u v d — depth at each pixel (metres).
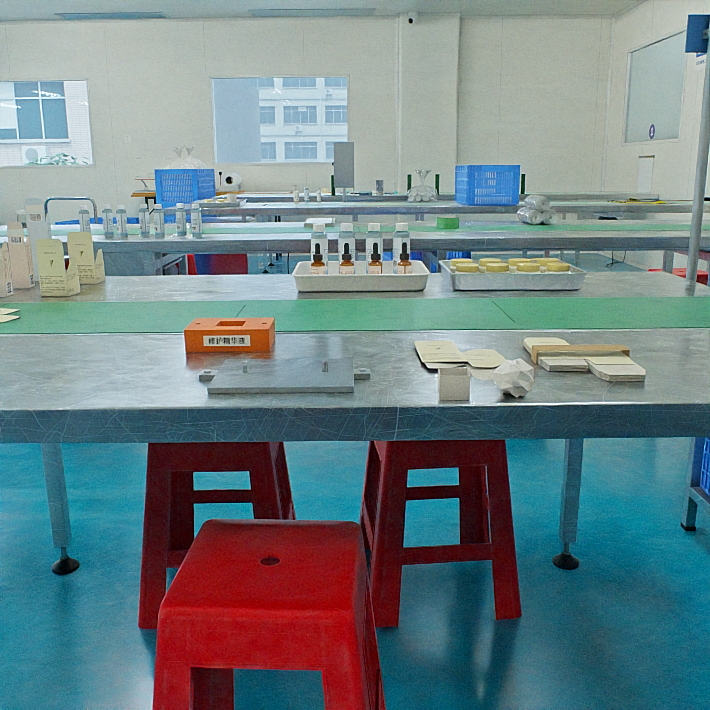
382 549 1.691
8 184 8.885
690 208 5.220
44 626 1.723
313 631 0.996
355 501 2.367
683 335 1.196
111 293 1.651
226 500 2.018
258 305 1.478
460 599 1.823
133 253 3.121
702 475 2.078
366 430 0.866
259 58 8.559
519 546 2.076
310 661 1.002
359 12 8.207
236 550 1.154
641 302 1.478
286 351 1.113
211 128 8.738
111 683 1.530
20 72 8.579
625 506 2.312
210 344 1.112
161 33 8.487
